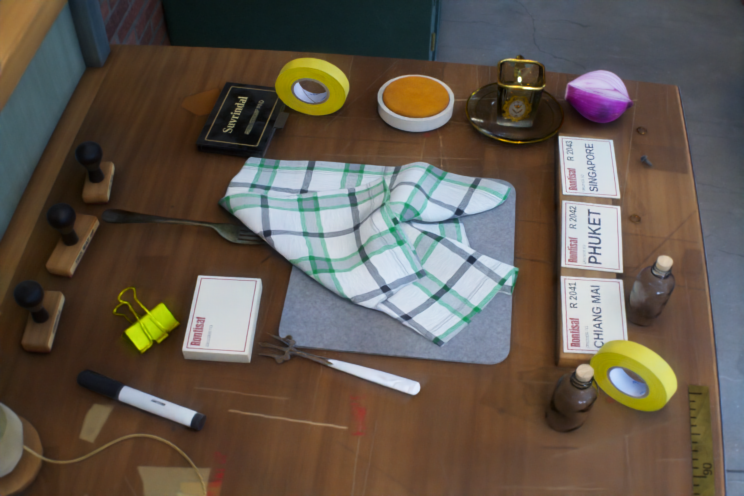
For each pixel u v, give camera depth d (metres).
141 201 1.068
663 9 2.767
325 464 0.860
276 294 0.985
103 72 1.217
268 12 1.632
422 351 0.935
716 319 2.024
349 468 0.858
